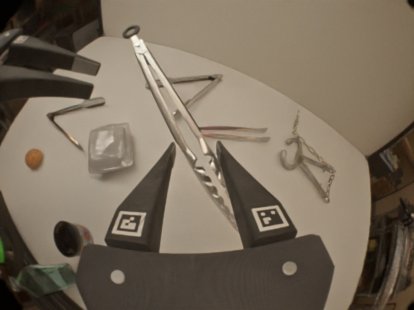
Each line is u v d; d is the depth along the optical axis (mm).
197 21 538
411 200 831
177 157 449
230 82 639
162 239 346
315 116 685
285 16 395
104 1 456
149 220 71
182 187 415
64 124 401
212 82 578
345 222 466
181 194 407
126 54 619
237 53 618
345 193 527
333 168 534
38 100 402
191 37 618
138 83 542
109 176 380
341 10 252
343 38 340
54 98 431
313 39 418
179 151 458
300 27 405
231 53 629
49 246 225
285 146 550
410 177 966
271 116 600
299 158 513
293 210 449
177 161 443
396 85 300
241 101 599
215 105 562
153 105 509
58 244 193
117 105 481
